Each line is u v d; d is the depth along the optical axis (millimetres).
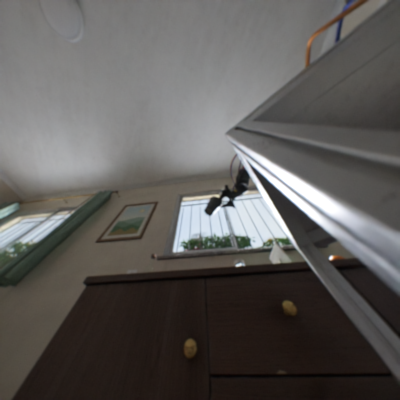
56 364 335
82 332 382
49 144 1943
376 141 58
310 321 339
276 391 263
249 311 372
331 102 229
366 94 223
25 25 1331
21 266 957
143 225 1378
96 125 1807
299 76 212
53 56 1449
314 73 182
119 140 1909
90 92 1615
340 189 54
